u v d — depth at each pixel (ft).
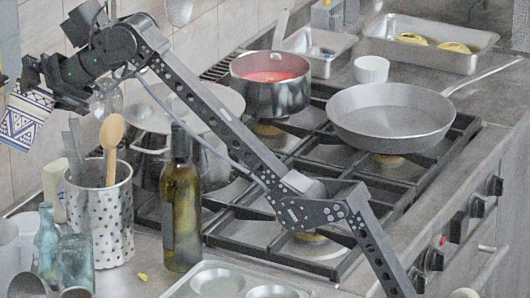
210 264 8.914
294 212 7.622
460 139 10.411
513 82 11.489
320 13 11.953
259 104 10.551
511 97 11.234
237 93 9.837
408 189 9.761
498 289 11.637
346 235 9.104
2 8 8.407
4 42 8.498
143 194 10.139
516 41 12.479
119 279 8.854
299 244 9.481
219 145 9.452
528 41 12.062
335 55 11.442
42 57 7.990
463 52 11.781
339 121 10.542
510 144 10.714
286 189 7.628
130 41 7.661
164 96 9.754
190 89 7.717
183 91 7.744
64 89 7.983
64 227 9.319
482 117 10.911
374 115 10.632
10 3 8.465
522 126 10.962
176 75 7.722
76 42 7.895
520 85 11.437
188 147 9.361
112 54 7.753
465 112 10.991
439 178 10.032
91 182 9.136
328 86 11.261
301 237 9.458
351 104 10.707
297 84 10.546
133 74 7.758
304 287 8.647
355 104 10.728
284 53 10.985
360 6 12.993
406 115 10.631
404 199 9.608
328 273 8.835
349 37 11.816
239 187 10.230
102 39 7.743
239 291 8.707
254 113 10.598
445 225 10.049
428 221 9.491
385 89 10.789
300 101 10.633
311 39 11.986
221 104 7.773
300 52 11.498
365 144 10.081
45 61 7.980
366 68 11.640
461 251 10.466
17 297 8.484
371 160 10.559
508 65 10.791
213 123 7.798
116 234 8.877
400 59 11.813
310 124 11.147
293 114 10.636
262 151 7.728
